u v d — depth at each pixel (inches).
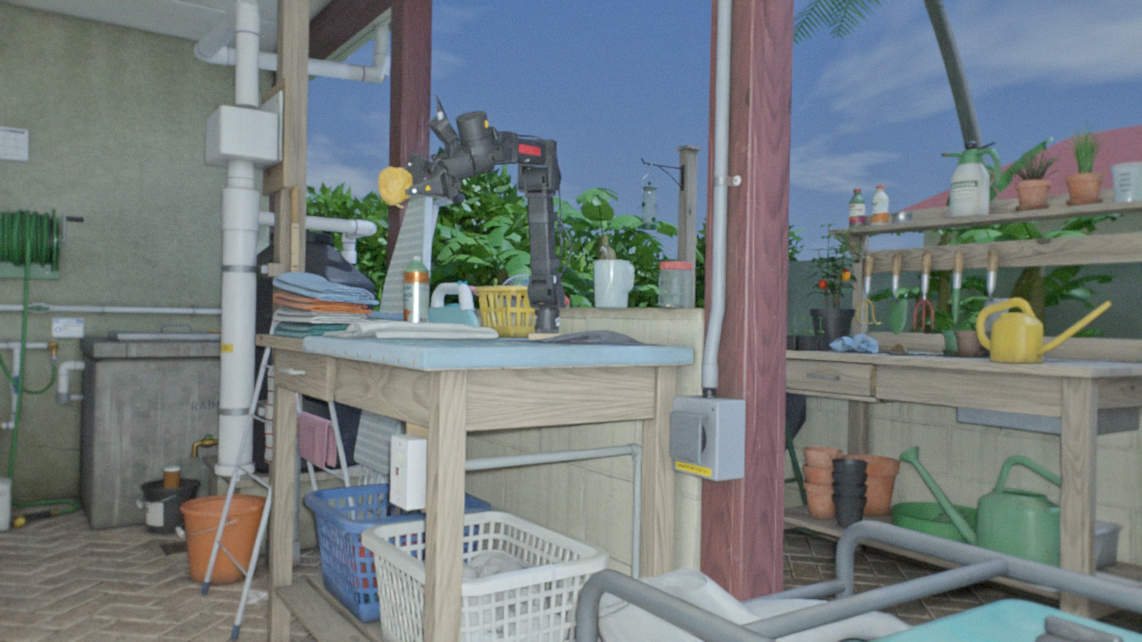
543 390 60.90
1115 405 91.87
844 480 113.62
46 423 159.80
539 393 60.71
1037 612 39.91
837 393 113.74
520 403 59.81
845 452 137.08
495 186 457.16
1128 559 102.92
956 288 118.05
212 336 152.50
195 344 145.03
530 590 64.38
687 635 37.80
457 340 70.45
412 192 61.06
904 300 126.17
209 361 146.69
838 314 123.73
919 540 48.25
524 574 62.97
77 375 162.38
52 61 159.89
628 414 65.37
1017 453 114.03
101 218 164.42
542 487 86.23
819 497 119.17
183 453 144.53
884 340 130.00
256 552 93.38
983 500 97.58
